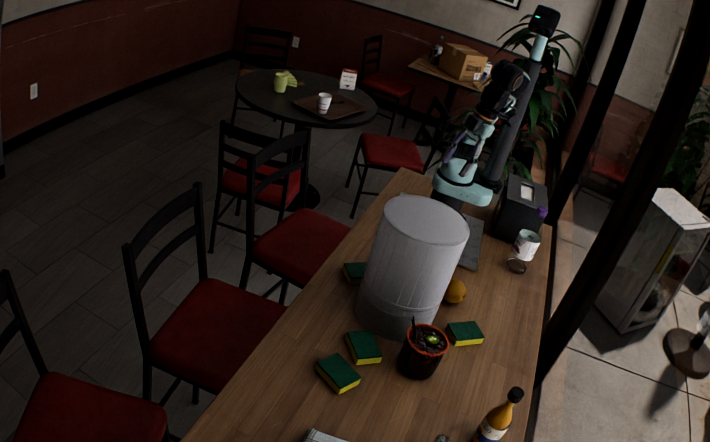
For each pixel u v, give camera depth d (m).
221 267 2.855
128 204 3.126
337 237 1.986
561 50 4.527
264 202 2.728
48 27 3.161
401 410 1.027
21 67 3.073
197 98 4.690
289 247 1.872
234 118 4.075
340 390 1.021
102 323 2.304
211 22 5.163
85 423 1.089
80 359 2.092
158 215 1.334
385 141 3.582
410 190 1.818
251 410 0.948
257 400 0.971
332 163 4.171
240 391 0.980
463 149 1.444
